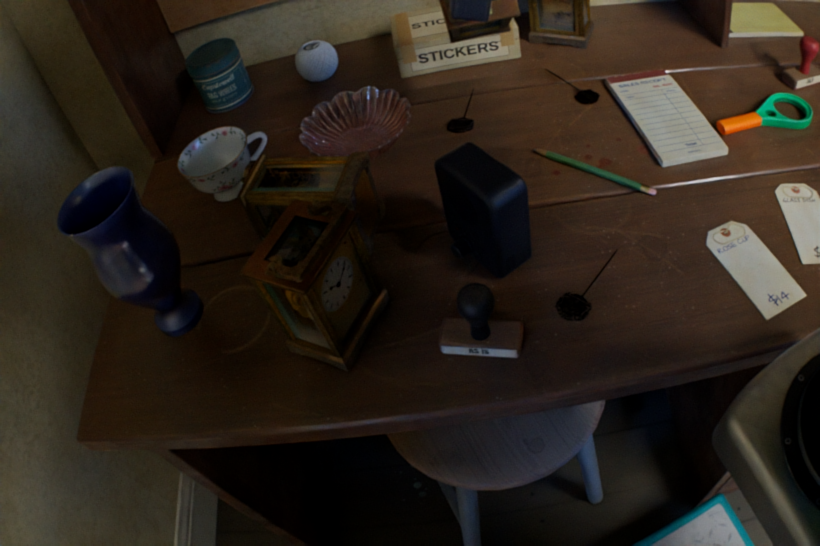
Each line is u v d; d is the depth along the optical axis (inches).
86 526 30.32
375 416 18.46
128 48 26.59
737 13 29.65
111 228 16.98
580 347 18.66
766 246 19.56
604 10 31.87
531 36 30.12
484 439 29.47
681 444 43.44
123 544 33.56
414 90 29.22
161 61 30.37
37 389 29.35
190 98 33.53
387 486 46.87
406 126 27.43
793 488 11.35
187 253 24.79
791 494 11.28
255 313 21.97
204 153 26.64
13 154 29.75
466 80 29.03
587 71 27.99
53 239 33.43
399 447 30.23
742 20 29.08
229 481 28.94
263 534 45.55
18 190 30.12
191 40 32.85
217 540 45.61
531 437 29.04
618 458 44.57
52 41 31.00
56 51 31.65
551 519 42.54
